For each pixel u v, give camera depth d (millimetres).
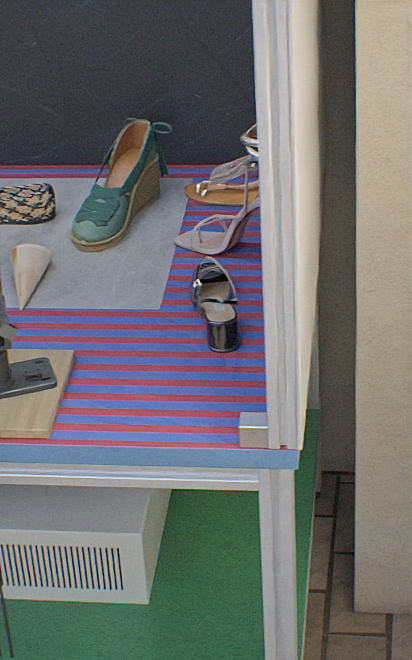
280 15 1719
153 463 2085
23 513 2539
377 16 2224
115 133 2821
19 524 2514
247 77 2732
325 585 2932
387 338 2522
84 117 2810
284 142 1805
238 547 2678
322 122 2602
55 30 2723
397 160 2346
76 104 2798
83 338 2324
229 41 2699
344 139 2826
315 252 2378
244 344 2285
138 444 2076
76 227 2565
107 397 2180
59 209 2708
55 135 2837
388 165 2353
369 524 2739
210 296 2396
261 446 2052
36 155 2863
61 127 2826
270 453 2054
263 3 1714
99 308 2398
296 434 2033
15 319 2383
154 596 2576
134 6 2682
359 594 2832
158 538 2669
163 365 2246
